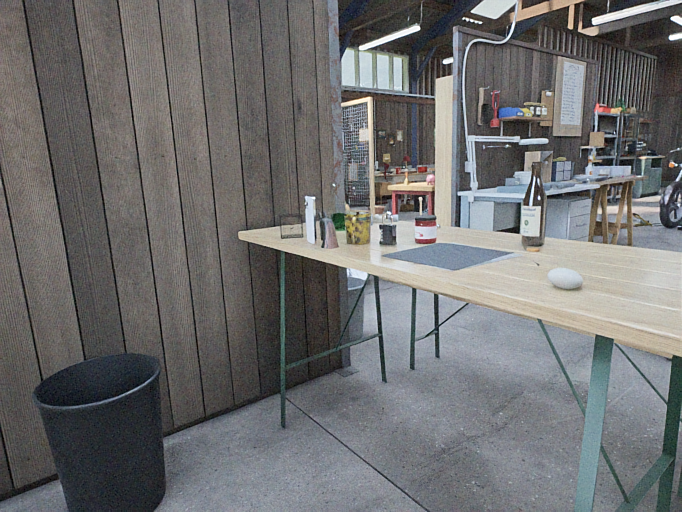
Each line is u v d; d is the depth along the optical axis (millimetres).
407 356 2254
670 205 5671
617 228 4347
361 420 1709
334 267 2018
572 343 2333
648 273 872
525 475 1379
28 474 1378
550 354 2213
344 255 1157
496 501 1279
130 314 1498
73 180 1340
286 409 1806
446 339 2449
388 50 10449
